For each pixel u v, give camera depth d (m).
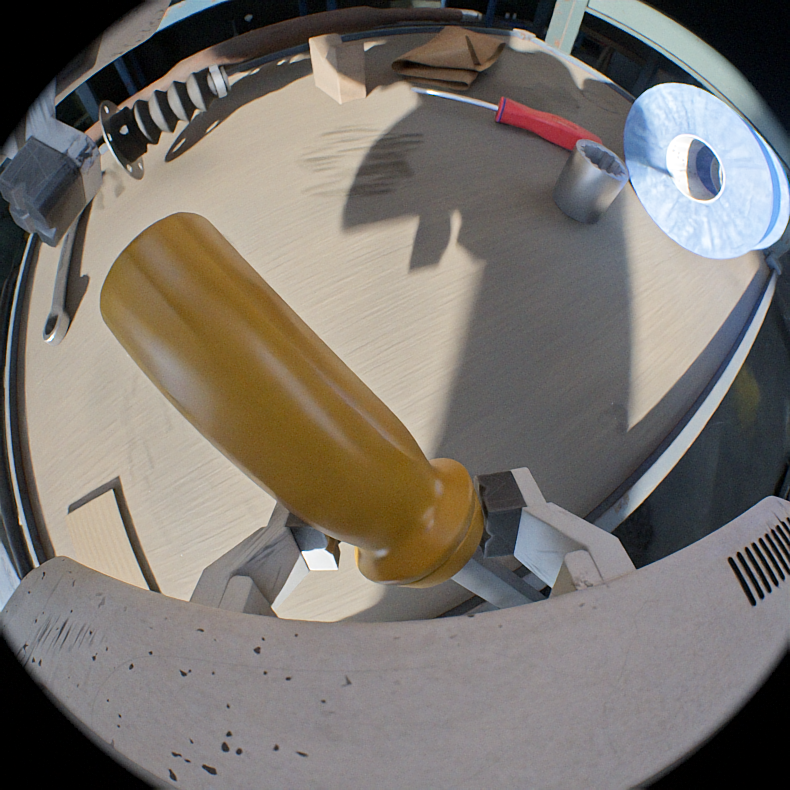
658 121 0.128
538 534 0.068
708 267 0.189
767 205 0.081
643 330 0.168
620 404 0.156
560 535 0.062
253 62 0.243
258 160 0.193
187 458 0.144
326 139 0.199
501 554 0.079
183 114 0.149
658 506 0.713
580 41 1.398
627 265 0.179
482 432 0.151
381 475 0.059
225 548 0.134
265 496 0.141
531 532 0.070
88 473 0.137
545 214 0.185
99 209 0.189
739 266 0.197
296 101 0.217
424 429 0.151
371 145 0.196
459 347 0.160
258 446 0.053
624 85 0.987
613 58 0.875
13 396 0.139
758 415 0.789
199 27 0.808
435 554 0.061
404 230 0.176
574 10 0.211
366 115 0.208
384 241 0.174
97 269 0.171
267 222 0.177
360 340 0.160
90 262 0.173
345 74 0.183
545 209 0.186
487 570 0.081
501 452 0.149
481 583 0.083
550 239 0.180
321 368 0.058
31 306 0.165
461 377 0.157
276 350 0.052
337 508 0.058
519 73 0.252
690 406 0.157
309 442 0.053
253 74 0.244
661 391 0.159
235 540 0.136
